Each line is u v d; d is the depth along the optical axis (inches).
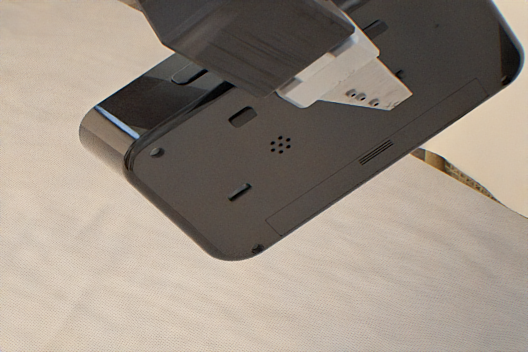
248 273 33.56
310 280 33.43
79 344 31.00
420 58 16.55
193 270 33.57
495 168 36.64
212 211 16.75
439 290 33.32
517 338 31.84
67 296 32.47
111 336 31.29
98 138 16.50
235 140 16.21
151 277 33.25
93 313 31.97
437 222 35.85
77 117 39.60
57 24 44.77
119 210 35.63
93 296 32.52
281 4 13.40
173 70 16.54
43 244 34.21
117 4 46.31
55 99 40.45
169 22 13.64
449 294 33.20
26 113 39.68
